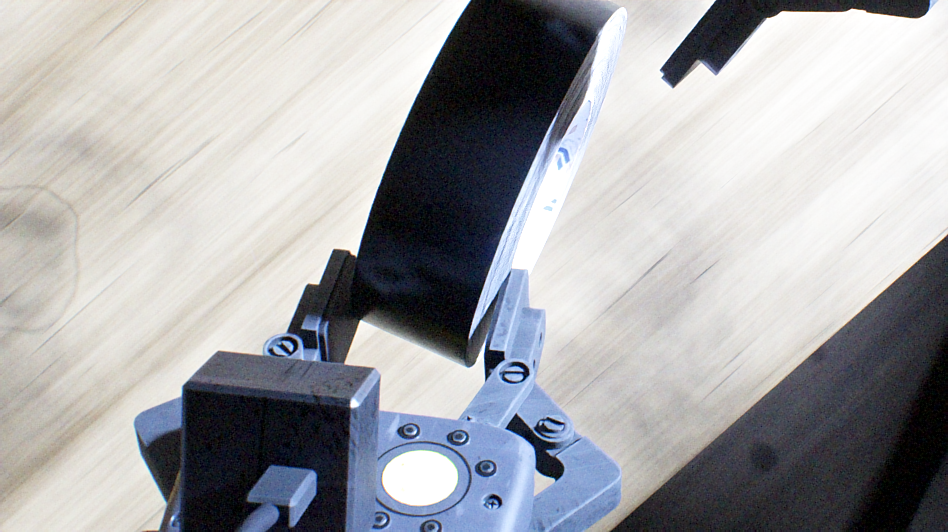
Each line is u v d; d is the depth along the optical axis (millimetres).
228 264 760
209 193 761
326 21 764
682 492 1631
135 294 759
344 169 762
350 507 408
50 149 762
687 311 760
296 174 762
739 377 759
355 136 762
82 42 763
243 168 762
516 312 554
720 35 529
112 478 757
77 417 758
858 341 1637
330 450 405
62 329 759
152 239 760
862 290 761
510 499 487
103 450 757
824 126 763
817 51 764
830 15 765
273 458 406
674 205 762
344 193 761
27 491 756
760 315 760
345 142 762
